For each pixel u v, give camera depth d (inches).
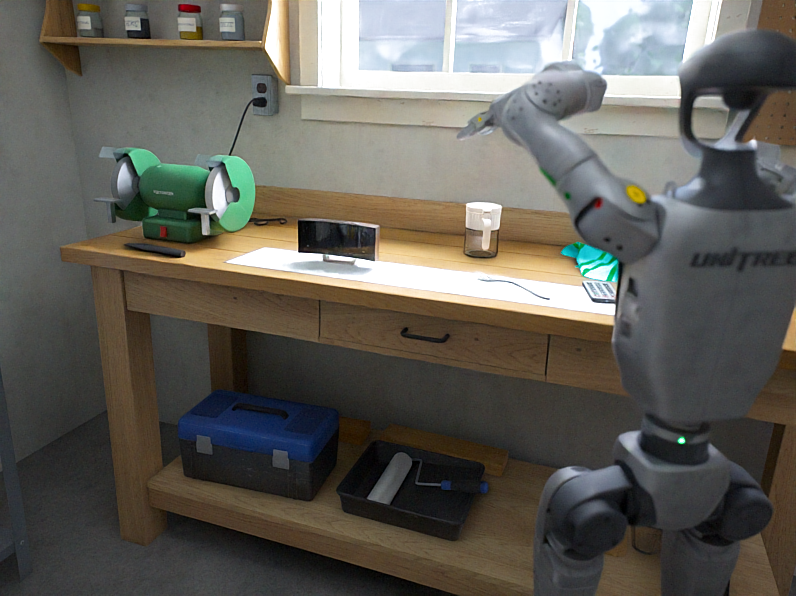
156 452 69.26
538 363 49.03
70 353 90.71
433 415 79.48
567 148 31.16
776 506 62.76
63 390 90.46
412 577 59.71
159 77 79.42
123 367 63.76
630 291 33.37
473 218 60.22
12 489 62.55
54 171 84.24
